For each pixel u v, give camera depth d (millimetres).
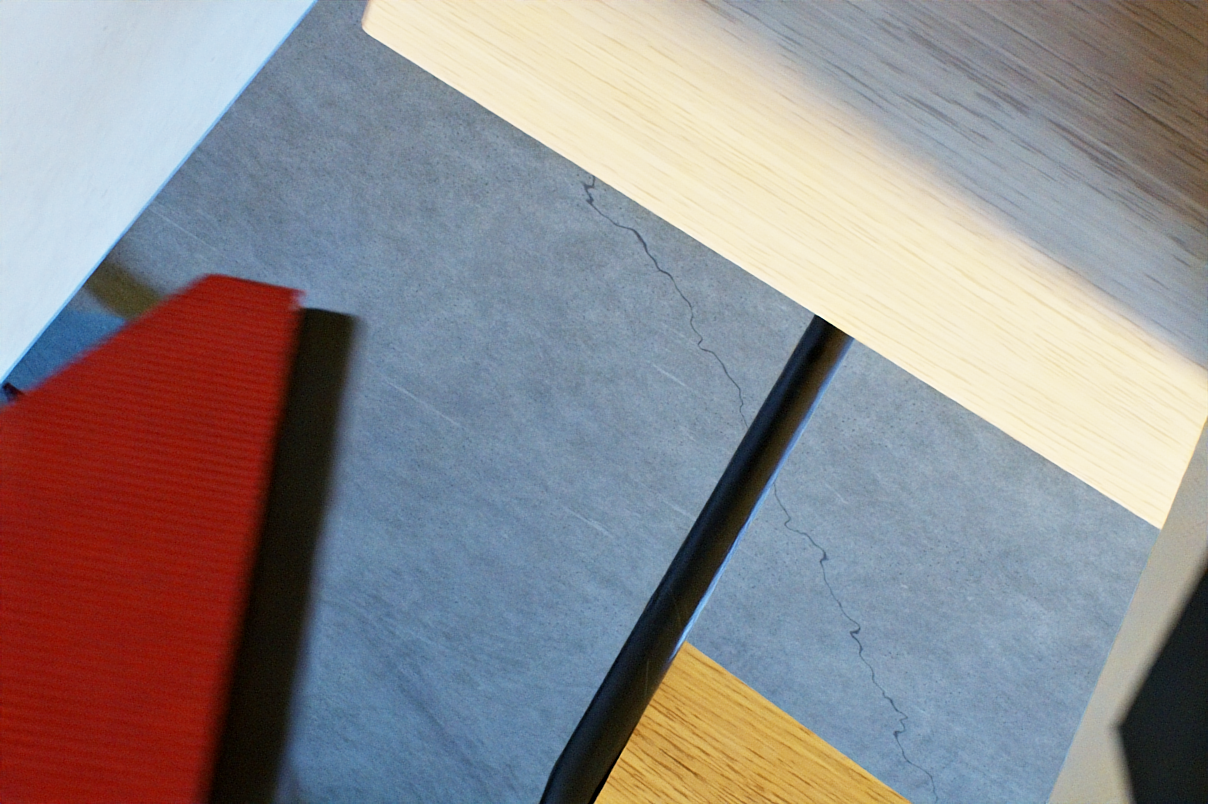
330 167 2034
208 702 56
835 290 665
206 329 67
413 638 2623
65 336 2481
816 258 658
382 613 2614
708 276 1903
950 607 2090
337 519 2500
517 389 2155
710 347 1972
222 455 63
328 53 1918
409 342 2181
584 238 1942
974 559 2020
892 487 1998
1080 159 584
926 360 669
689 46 619
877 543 2069
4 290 914
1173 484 659
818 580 2157
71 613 57
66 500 60
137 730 54
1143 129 567
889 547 2065
